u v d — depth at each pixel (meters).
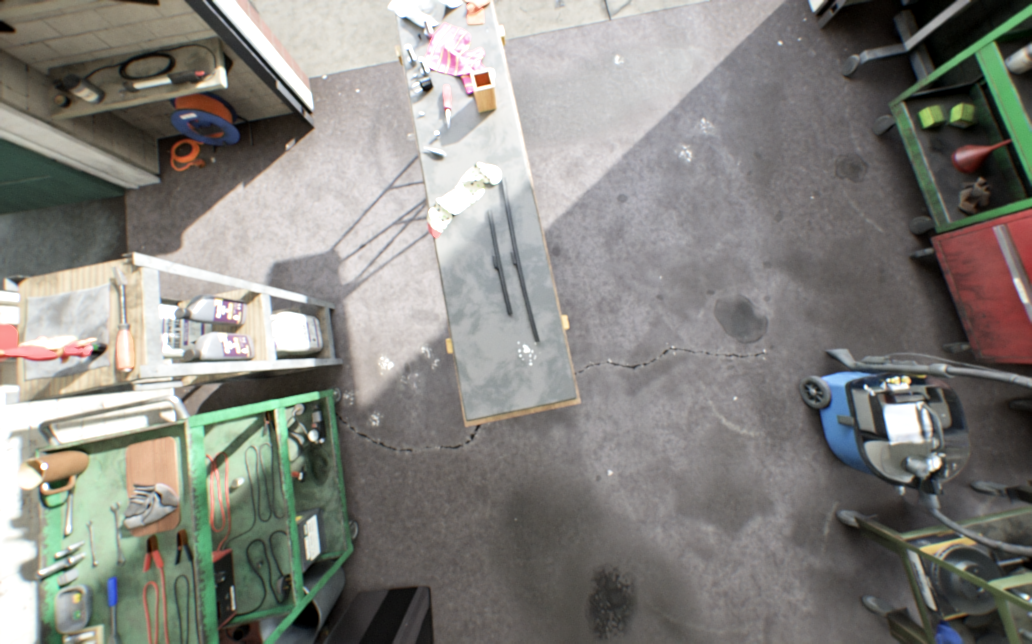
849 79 1.987
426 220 1.911
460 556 1.679
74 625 0.915
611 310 1.829
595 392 1.774
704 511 1.690
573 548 1.677
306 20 2.092
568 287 1.849
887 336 1.790
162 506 0.938
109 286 0.912
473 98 1.182
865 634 1.609
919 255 1.752
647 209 1.901
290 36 2.078
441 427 1.762
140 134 1.907
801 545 1.664
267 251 1.900
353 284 1.868
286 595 1.236
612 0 2.079
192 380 1.294
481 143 1.159
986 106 1.735
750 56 2.016
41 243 1.925
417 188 1.937
